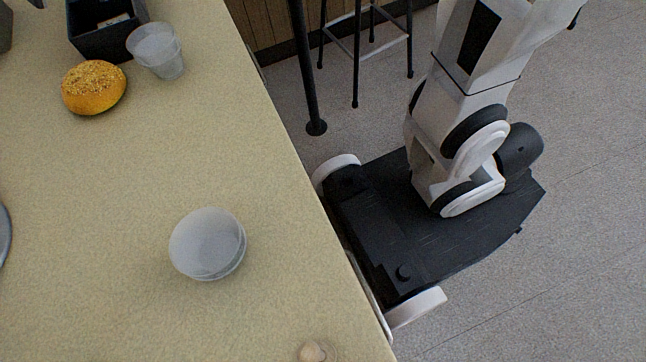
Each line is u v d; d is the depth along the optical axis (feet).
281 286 0.934
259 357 0.855
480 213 3.474
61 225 1.092
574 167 4.221
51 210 1.123
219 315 0.913
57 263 1.030
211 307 0.925
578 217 3.920
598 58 5.012
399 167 3.818
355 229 3.442
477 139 1.982
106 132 1.265
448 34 1.780
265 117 1.227
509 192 3.483
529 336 3.398
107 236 1.058
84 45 1.322
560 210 3.979
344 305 0.895
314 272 0.944
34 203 1.143
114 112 1.310
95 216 1.097
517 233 3.556
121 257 1.020
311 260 0.961
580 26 5.355
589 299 3.505
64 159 1.222
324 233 0.996
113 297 0.964
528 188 3.554
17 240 1.081
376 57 5.451
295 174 1.101
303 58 3.688
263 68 5.574
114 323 0.929
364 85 5.191
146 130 1.251
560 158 4.298
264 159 1.140
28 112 1.355
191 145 1.198
